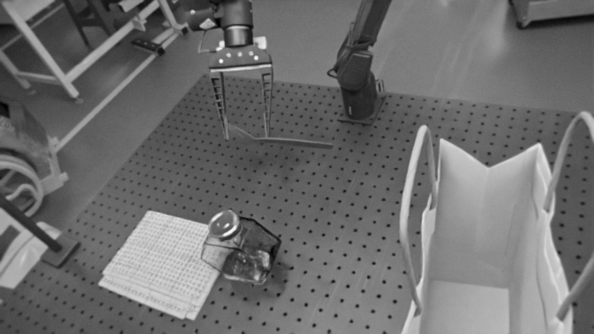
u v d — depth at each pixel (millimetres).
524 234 474
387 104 936
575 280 597
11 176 1934
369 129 897
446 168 442
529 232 447
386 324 618
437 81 2016
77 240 878
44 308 780
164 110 2388
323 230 753
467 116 857
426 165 797
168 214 871
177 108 1116
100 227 887
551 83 1835
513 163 392
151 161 994
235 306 693
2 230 1709
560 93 1784
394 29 2397
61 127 2525
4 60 2695
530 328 405
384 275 670
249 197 847
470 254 546
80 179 2148
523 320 440
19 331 758
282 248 748
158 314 716
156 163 985
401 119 895
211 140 994
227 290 717
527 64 1951
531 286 406
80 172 2187
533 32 2096
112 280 780
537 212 408
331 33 2524
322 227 758
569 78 1830
